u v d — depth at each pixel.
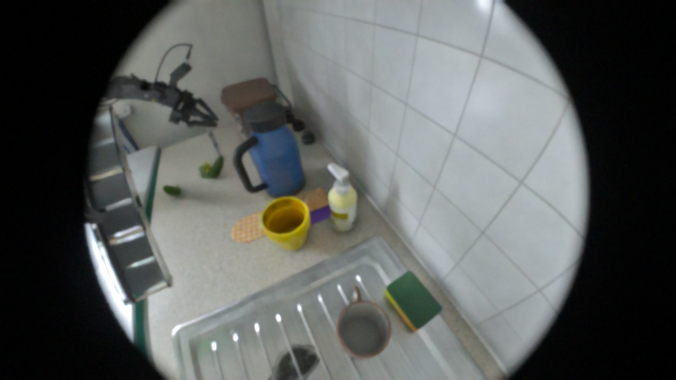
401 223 0.496
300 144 0.796
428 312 0.375
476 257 0.319
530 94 0.178
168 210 0.608
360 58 0.403
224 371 0.349
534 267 0.232
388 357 0.362
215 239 0.537
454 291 0.399
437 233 0.390
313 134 0.793
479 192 0.276
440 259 0.408
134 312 0.419
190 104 0.569
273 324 0.407
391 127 0.400
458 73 0.240
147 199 0.669
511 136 0.212
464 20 0.204
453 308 0.406
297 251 0.508
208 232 0.552
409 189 0.420
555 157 0.177
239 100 0.663
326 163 0.718
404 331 0.389
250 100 0.657
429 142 0.328
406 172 0.409
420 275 0.457
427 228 0.412
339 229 0.530
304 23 0.562
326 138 0.752
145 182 0.700
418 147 0.354
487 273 0.308
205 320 0.404
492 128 0.229
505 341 0.306
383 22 0.311
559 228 0.192
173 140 1.095
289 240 0.442
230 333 0.395
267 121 0.458
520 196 0.225
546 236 0.208
